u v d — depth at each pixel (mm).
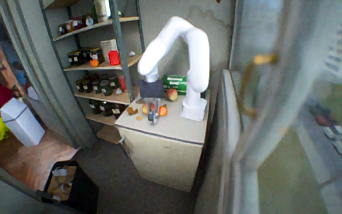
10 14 578
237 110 512
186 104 746
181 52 956
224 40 795
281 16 122
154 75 610
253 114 214
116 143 1570
